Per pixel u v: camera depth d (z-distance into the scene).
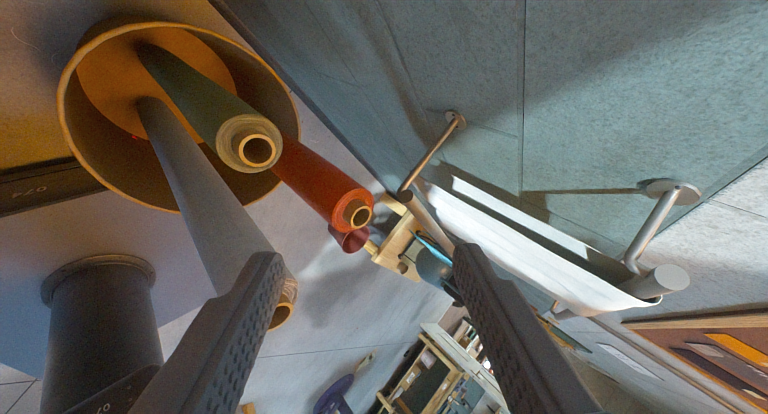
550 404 0.061
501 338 0.078
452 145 0.543
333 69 0.618
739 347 0.449
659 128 0.234
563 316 0.760
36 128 0.663
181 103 0.368
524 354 0.071
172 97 0.416
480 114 0.390
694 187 0.258
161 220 0.699
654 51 0.189
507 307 0.085
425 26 0.314
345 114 0.887
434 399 3.706
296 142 0.496
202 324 0.074
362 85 0.586
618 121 0.254
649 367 1.130
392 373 4.180
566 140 0.320
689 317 0.483
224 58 0.791
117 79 0.711
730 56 0.166
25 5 0.576
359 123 0.867
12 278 0.557
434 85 0.404
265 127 0.303
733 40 0.159
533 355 0.070
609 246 0.471
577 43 0.219
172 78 0.431
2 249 0.528
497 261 0.646
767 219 0.239
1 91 0.604
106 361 0.469
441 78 0.378
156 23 0.405
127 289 0.614
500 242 0.463
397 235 1.627
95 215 0.602
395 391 4.051
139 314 0.580
